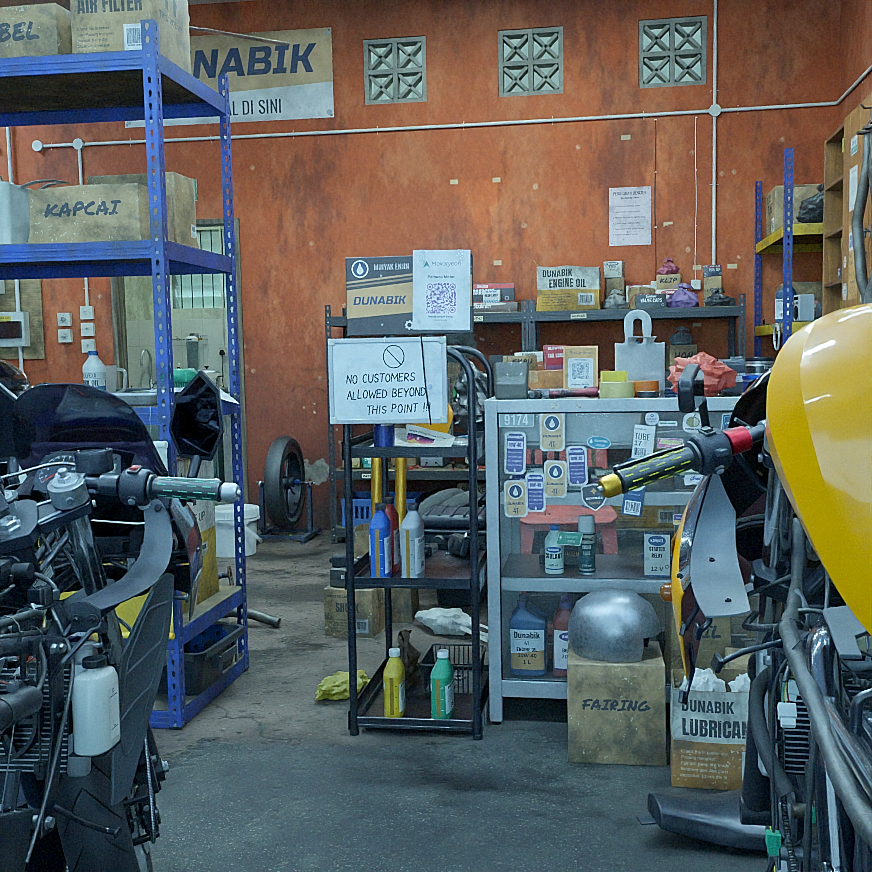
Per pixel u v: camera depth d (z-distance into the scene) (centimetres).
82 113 367.3
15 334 680.3
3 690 167.5
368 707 319.2
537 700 333.5
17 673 160.9
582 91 621.3
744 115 608.2
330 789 268.6
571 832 242.3
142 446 305.7
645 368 329.3
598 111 620.7
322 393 659.9
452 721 301.3
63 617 168.0
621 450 633.6
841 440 98.2
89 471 177.0
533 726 310.6
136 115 364.3
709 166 613.3
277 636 415.9
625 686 279.3
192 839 242.9
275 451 615.3
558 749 292.4
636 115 615.6
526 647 314.3
